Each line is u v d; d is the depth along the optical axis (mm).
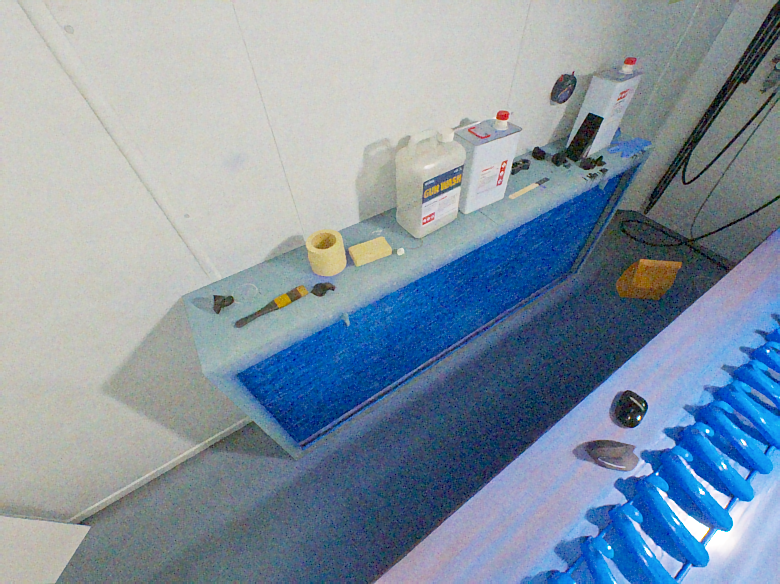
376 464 1463
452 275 1300
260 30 675
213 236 900
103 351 934
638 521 660
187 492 1407
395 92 932
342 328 1101
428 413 1605
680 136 2165
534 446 809
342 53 790
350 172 1017
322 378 1239
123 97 624
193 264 919
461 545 686
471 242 1111
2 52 515
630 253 2307
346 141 943
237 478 1438
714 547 676
